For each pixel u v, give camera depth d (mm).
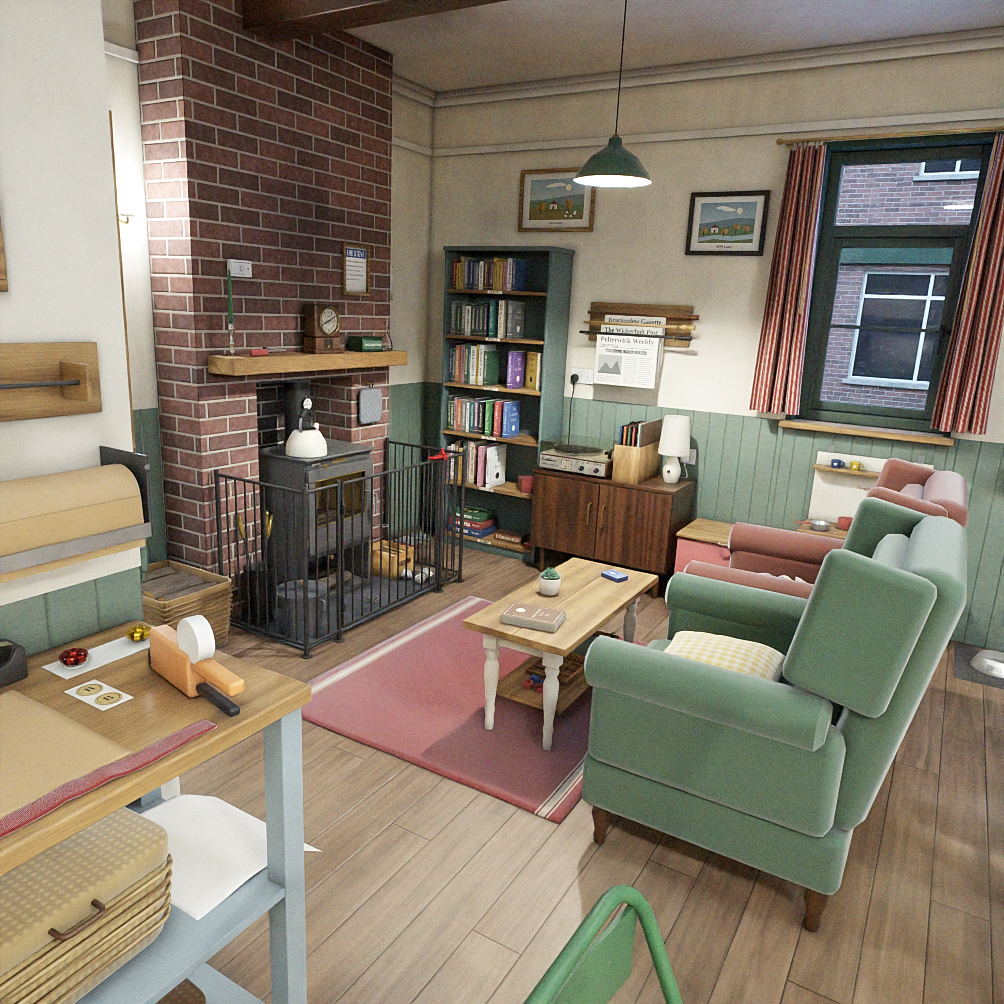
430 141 4824
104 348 1342
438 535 4088
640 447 4107
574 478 4297
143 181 3250
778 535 3266
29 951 991
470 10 3362
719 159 3991
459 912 1983
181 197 3155
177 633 1194
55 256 1245
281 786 1261
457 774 2554
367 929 1916
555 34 3607
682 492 4174
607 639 2117
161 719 1135
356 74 3812
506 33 3624
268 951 1838
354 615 3792
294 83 3495
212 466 3453
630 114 4180
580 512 4320
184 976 1144
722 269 4086
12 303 1202
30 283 1219
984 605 3753
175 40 3008
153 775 1014
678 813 2067
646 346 4227
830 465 3979
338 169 3813
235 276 3391
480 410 4755
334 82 3698
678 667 1988
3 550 1125
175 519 3573
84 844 1148
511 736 2795
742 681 1917
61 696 1186
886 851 2288
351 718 2866
